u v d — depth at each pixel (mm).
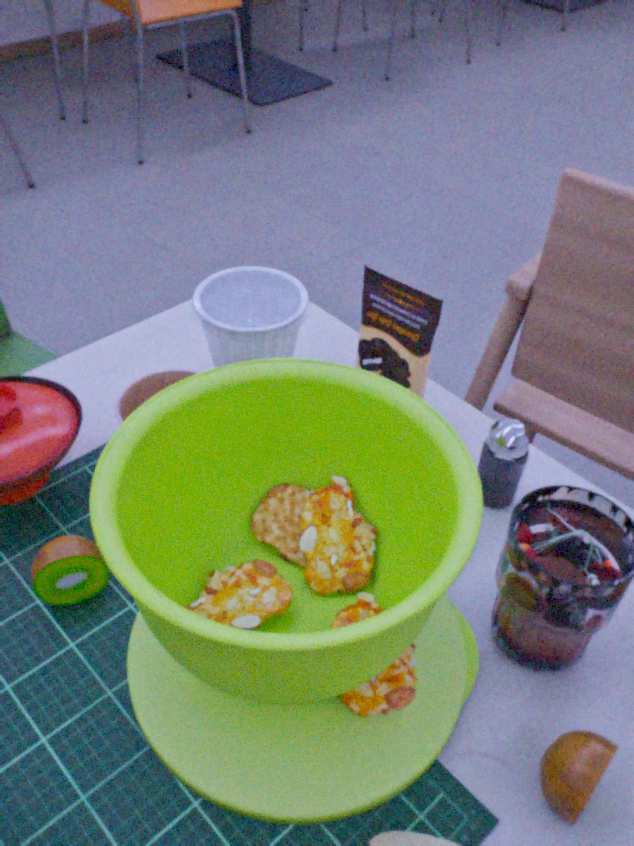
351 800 488
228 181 2741
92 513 461
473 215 2621
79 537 584
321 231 2508
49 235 2432
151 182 2715
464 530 466
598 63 3786
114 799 494
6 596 600
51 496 676
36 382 705
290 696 465
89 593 595
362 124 3147
